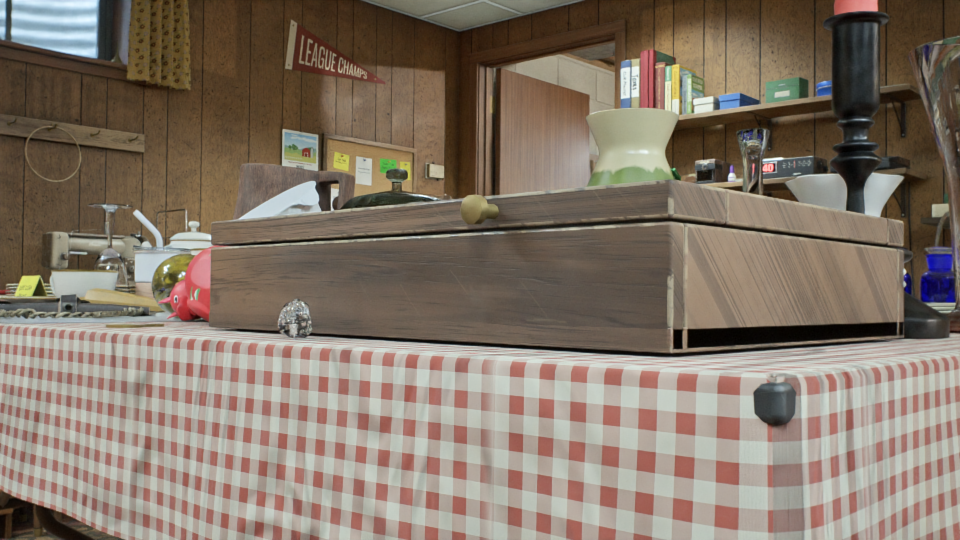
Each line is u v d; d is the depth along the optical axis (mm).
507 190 5032
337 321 588
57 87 3422
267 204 811
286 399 498
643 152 1011
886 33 3540
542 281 472
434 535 422
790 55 3790
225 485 529
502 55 4810
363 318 571
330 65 4371
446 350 463
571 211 460
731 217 460
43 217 3382
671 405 343
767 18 3859
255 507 509
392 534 437
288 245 627
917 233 3449
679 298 425
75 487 657
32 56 3344
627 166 1006
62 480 671
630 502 352
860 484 361
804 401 329
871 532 367
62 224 3433
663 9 4191
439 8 4644
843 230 557
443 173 4897
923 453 422
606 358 414
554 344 466
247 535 512
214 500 535
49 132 3375
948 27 3391
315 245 606
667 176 1014
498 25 4847
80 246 3258
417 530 428
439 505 421
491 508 401
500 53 4820
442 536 419
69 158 3454
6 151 3287
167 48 3664
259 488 508
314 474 478
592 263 451
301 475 485
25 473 702
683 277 429
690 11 4099
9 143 3294
